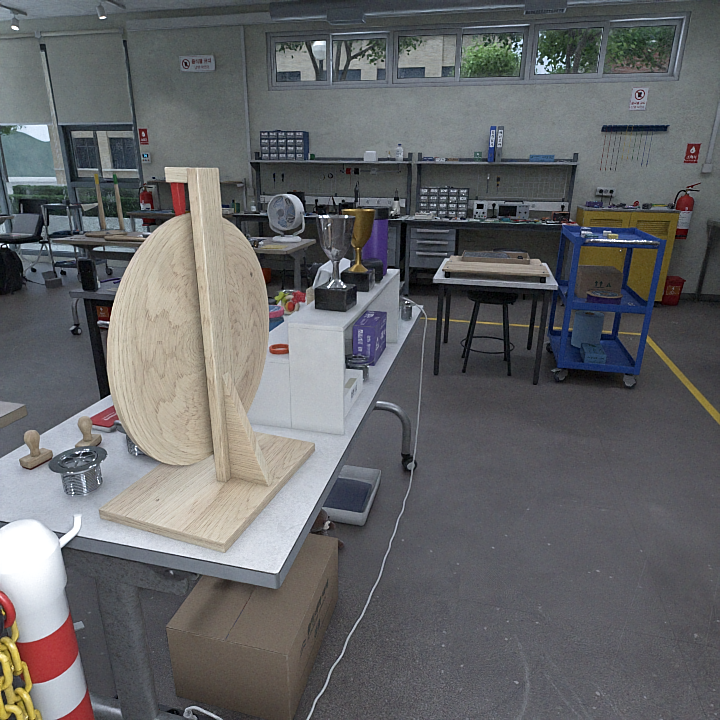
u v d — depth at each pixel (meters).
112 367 0.630
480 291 3.313
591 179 5.184
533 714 1.253
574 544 1.825
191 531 0.739
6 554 0.441
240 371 0.905
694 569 1.716
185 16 5.549
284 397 1.051
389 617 1.519
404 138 5.470
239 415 0.820
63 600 0.490
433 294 5.461
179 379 0.751
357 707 1.264
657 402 2.957
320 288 1.073
